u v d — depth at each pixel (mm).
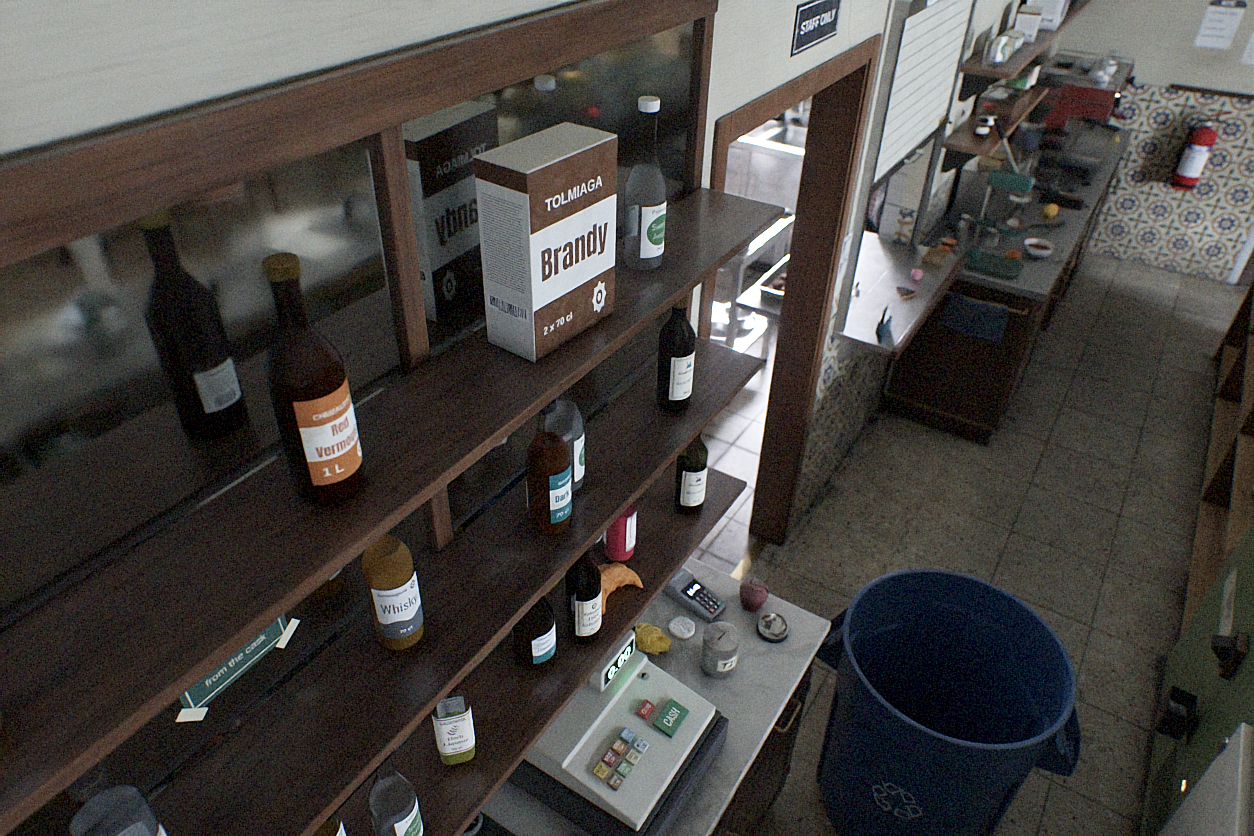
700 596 2363
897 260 3886
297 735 1213
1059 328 5455
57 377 858
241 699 1236
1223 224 5852
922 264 3858
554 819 1878
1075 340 5338
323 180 1053
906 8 2670
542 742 1825
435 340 1336
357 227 1125
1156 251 6149
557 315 1314
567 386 1293
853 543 3859
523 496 1633
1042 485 4205
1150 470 4313
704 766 1925
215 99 911
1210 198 5821
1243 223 5788
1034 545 3866
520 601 1423
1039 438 4514
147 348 930
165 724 1130
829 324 3293
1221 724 2388
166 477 1004
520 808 1896
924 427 4576
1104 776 2957
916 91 3141
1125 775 2961
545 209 1198
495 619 1391
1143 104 5773
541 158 1182
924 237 3977
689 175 1869
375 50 1066
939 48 3211
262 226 1001
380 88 1054
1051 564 3772
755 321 4891
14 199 754
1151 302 5758
